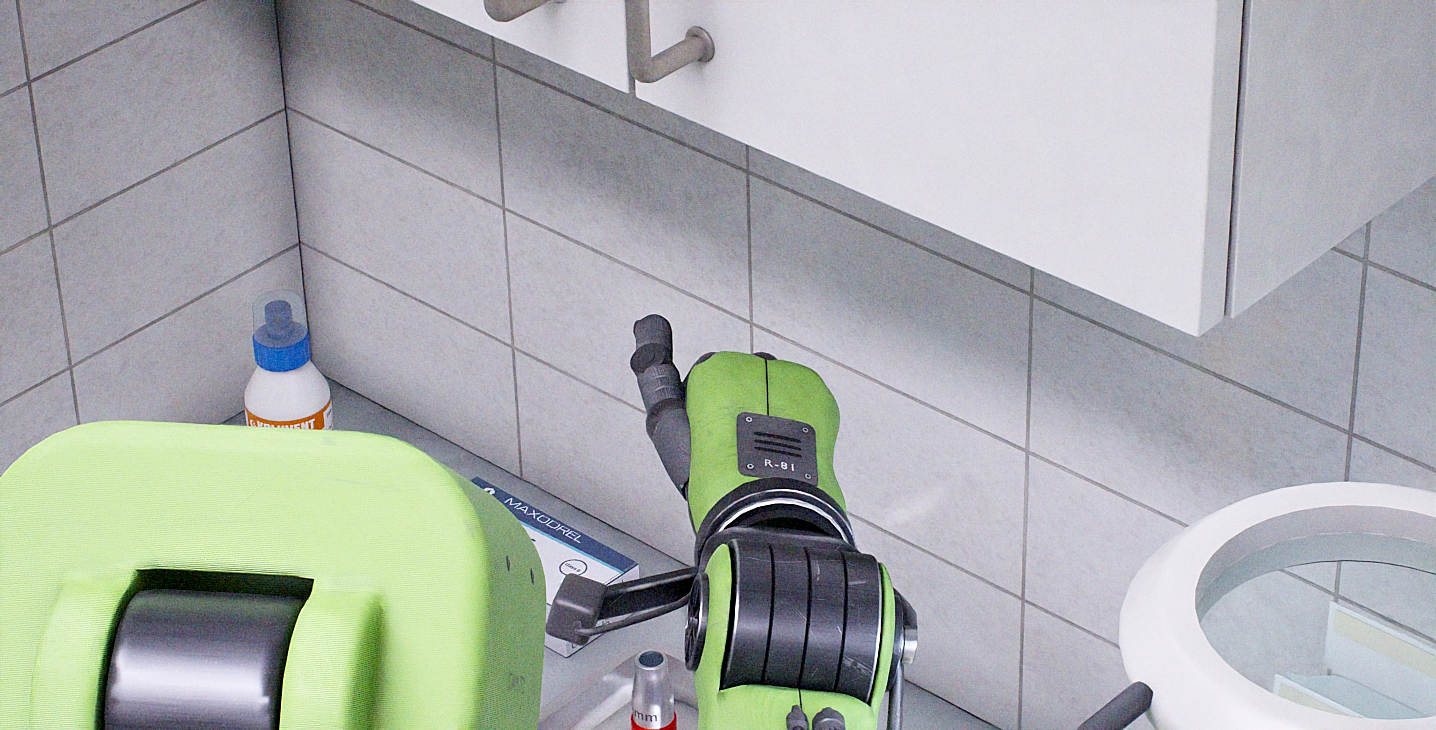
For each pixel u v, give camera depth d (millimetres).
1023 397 1933
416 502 794
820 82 1462
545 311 2192
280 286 2341
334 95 2245
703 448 1494
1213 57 1312
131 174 2203
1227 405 1831
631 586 1427
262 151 2283
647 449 2182
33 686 774
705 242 2060
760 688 1359
